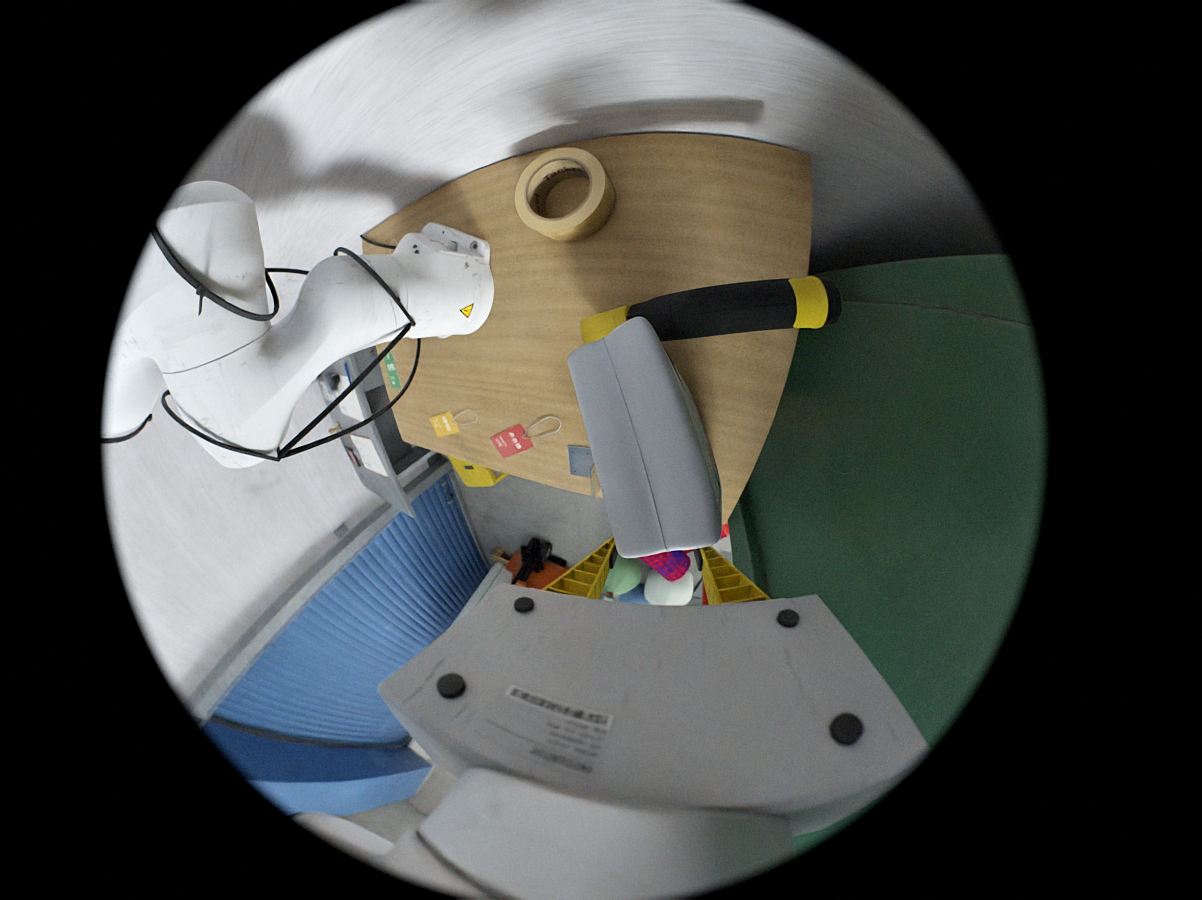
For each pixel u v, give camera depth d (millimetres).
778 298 118
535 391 379
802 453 330
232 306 55
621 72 65
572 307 295
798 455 342
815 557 233
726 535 1316
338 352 171
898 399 131
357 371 727
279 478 762
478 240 271
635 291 259
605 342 144
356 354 718
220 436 77
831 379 260
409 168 173
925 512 84
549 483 470
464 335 373
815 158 91
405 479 1663
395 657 1443
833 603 167
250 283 65
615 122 137
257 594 546
